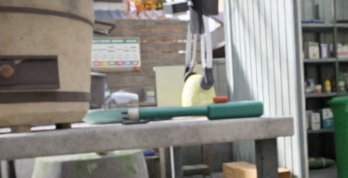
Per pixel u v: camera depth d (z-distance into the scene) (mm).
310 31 4799
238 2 4198
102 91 1353
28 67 668
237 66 4346
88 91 791
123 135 651
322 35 4969
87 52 771
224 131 700
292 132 738
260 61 3773
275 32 3474
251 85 4010
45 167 1602
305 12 4883
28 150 611
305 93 4559
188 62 1128
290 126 737
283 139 3452
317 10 4875
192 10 1043
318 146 4997
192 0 1034
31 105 679
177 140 677
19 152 607
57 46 697
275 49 3496
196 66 1198
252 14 3867
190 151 4740
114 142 647
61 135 624
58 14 691
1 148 600
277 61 3477
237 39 4296
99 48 4195
